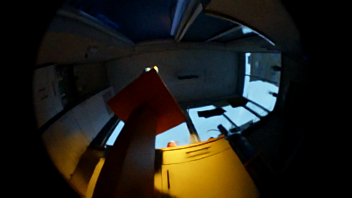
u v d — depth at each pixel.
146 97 0.388
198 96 2.474
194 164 0.424
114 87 2.167
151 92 0.383
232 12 0.328
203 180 0.287
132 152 0.146
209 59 2.176
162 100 0.399
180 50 2.052
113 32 0.744
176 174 0.364
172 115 0.428
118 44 1.004
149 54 2.015
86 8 0.564
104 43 0.701
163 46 1.729
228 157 0.399
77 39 0.316
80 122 0.670
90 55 0.874
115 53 1.348
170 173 0.374
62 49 0.245
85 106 0.851
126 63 2.016
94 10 0.866
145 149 0.191
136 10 1.682
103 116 1.270
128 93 0.374
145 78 0.362
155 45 1.706
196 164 0.421
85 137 0.670
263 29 0.345
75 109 0.629
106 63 1.934
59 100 0.375
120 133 0.230
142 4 1.627
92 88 1.424
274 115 0.868
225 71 2.318
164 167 0.423
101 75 1.792
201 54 2.120
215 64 2.230
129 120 0.296
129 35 1.932
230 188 0.159
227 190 0.155
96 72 1.580
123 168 0.095
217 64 2.234
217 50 2.110
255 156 0.285
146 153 0.182
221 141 0.570
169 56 2.077
